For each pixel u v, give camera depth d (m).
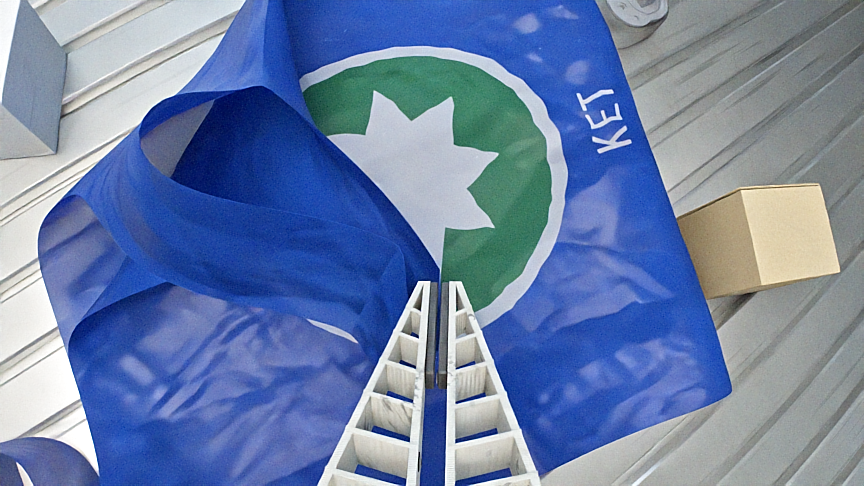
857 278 0.335
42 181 0.260
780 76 0.361
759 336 0.310
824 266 0.258
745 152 0.339
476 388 0.118
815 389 0.309
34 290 0.247
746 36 0.363
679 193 0.335
